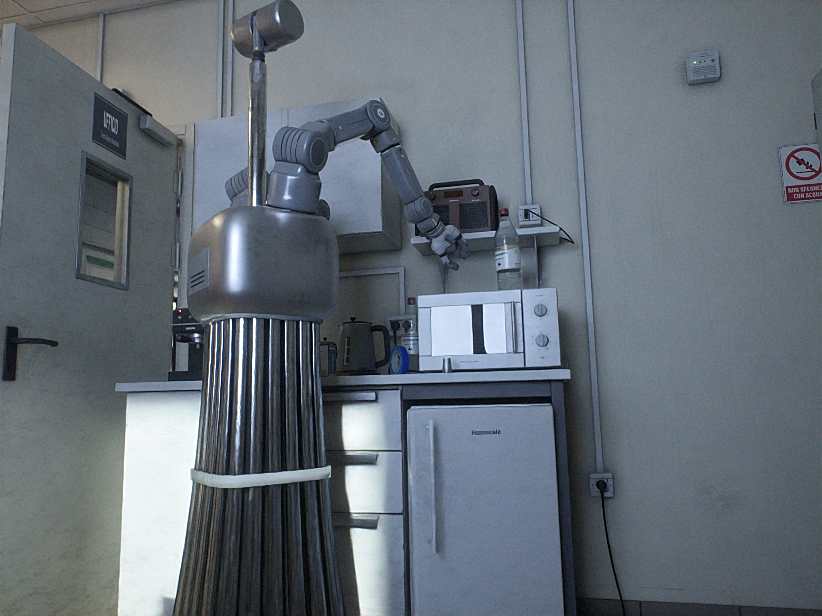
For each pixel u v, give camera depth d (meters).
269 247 1.561
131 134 2.615
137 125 2.658
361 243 2.530
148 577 2.100
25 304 2.027
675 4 2.515
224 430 1.517
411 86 2.740
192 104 2.997
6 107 2.007
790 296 2.276
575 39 2.594
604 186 2.486
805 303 2.261
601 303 2.429
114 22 3.174
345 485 1.982
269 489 1.513
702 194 2.395
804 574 2.151
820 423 2.200
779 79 2.384
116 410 2.435
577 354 2.425
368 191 2.395
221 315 1.579
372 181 2.397
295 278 1.592
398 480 1.944
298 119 2.508
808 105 2.347
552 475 1.791
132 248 2.583
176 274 7.596
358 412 2.004
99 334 2.362
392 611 1.896
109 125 2.478
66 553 2.145
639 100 2.498
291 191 1.605
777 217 2.321
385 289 2.645
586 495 2.350
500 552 1.713
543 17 2.639
